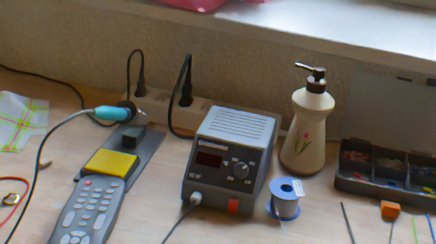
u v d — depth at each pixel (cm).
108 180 76.8
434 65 93.3
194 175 77.8
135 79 105.1
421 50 96.4
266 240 74.6
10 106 89.0
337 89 100.2
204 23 96.6
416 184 91.1
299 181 81.8
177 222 74.5
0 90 98.5
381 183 90.0
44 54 106.1
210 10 98.3
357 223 80.7
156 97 97.8
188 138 93.2
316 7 109.1
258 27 95.6
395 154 96.3
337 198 85.3
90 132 91.1
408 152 95.9
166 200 78.8
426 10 118.8
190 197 78.0
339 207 83.4
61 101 98.3
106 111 73.2
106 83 106.2
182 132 95.3
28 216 71.9
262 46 99.7
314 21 101.5
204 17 96.3
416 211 85.3
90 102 99.5
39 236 69.1
